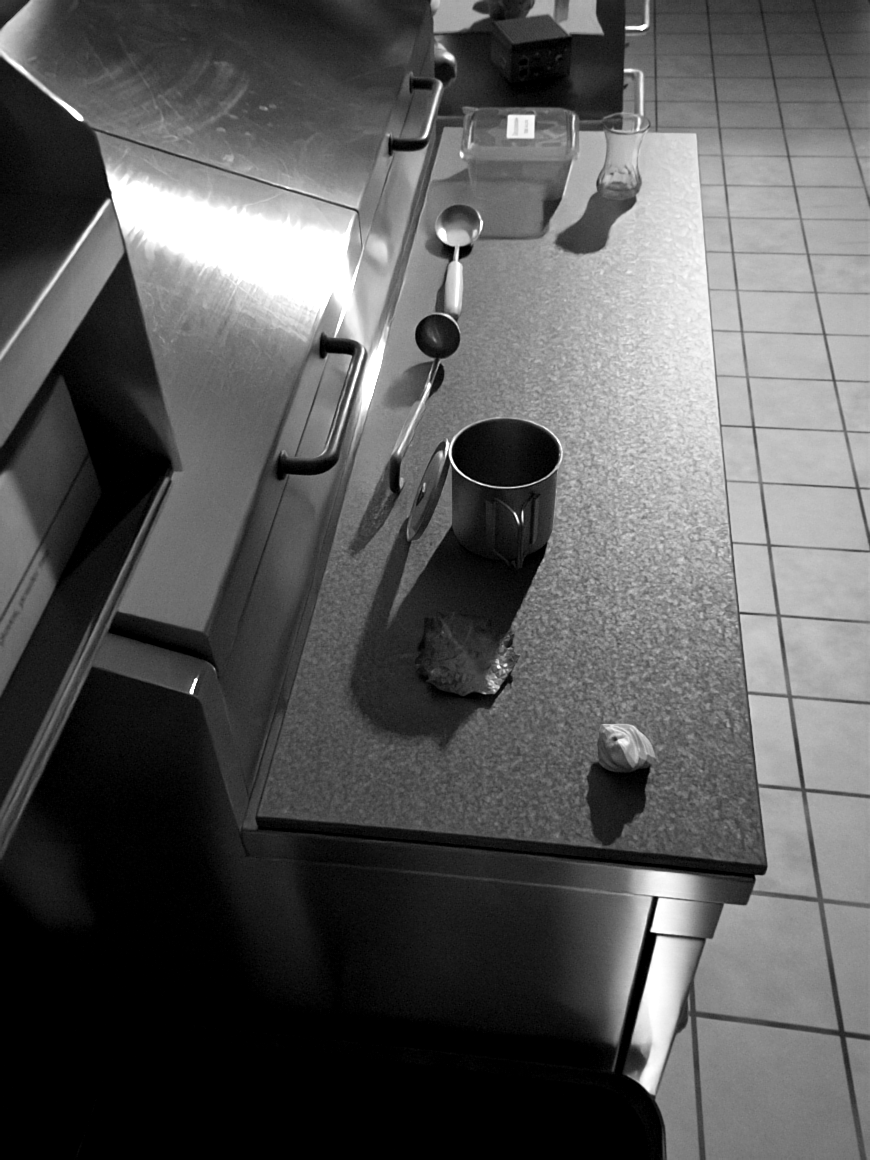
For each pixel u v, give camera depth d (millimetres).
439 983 954
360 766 828
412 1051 986
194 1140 1155
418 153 1474
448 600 950
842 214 3294
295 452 892
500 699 872
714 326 2895
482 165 1538
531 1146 1079
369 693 878
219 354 886
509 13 1838
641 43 4246
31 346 365
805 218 3285
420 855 802
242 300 943
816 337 2848
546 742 842
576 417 1132
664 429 1116
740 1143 1499
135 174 1031
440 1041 1044
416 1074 997
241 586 762
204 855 837
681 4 4509
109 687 693
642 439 1105
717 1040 1591
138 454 513
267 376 883
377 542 1003
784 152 3586
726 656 902
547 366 1197
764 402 2658
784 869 1778
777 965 1667
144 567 719
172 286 931
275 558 851
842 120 3734
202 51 1227
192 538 746
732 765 826
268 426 842
